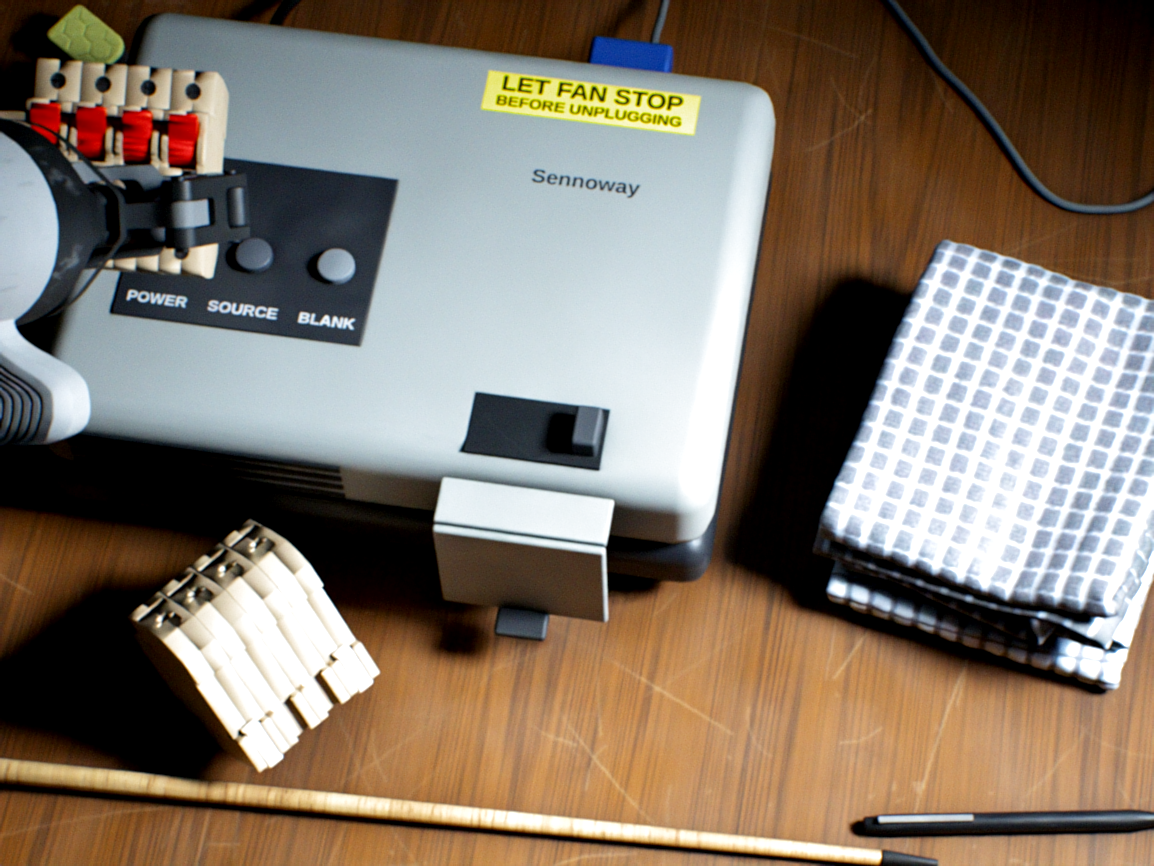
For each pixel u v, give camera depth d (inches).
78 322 50.25
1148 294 54.75
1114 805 50.17
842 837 50.03
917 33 57.38
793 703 51.18
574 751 50.87
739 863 49.86
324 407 49.36
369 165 51.56
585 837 49.91
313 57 52.64
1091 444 50.31
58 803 50.68
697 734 50.96
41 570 52.73
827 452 53.41
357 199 51.18
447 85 52.29
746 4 58.01
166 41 52.88
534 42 57.73
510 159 51.54
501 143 51.70
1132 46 57.31
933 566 49.82
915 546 49.88
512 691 51.42
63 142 39.88
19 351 38.20
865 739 50.84
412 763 50.85
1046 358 51.07
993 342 51.26
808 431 53.62
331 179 51.39
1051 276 52.09
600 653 51.71
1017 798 50.27
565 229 50.85
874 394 51.12
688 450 48.85
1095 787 50.32
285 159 51.66
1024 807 50.19
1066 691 51.15
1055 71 57.09
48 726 51.34
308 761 50.92
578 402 49.28
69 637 52.11
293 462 49.48
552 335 49.89
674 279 50.33
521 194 51.20
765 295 54.96
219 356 49.87
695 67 57.35
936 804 50.26
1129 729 50.79
